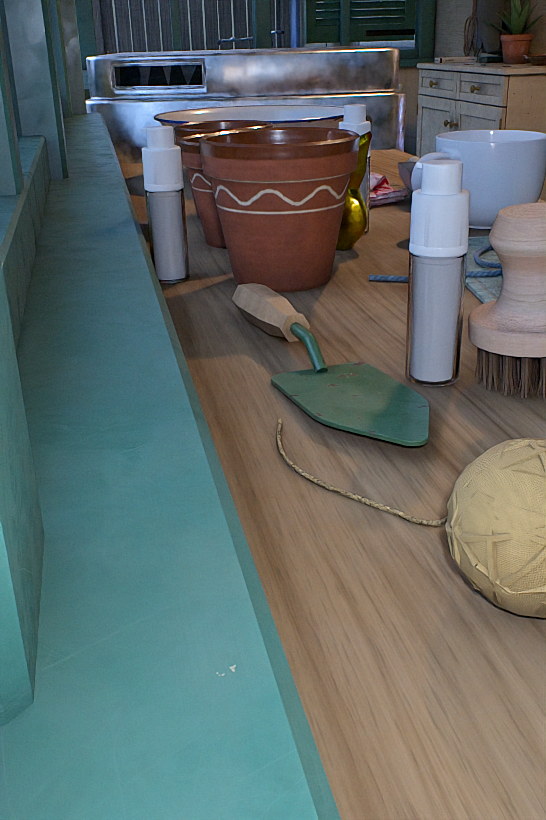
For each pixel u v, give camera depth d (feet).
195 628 0.762
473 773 0.851
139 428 1.156
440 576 1.160
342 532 1.268
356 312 2.264
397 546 1.230
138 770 0.616
